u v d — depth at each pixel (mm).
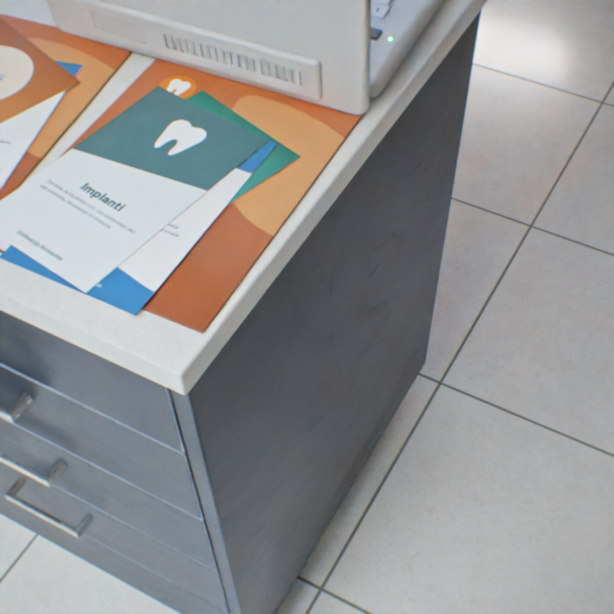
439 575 1472
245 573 1080
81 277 697
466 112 2144
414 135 965
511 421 1640
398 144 928
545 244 1891
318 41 753
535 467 1584
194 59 829
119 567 1287
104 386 786
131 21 825
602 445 1607
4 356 856
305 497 1194
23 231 727
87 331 677
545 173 2016
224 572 1040
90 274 699
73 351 761
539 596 1448
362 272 1001
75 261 707
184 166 768
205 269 705
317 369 999
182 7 790
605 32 2314
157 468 881
